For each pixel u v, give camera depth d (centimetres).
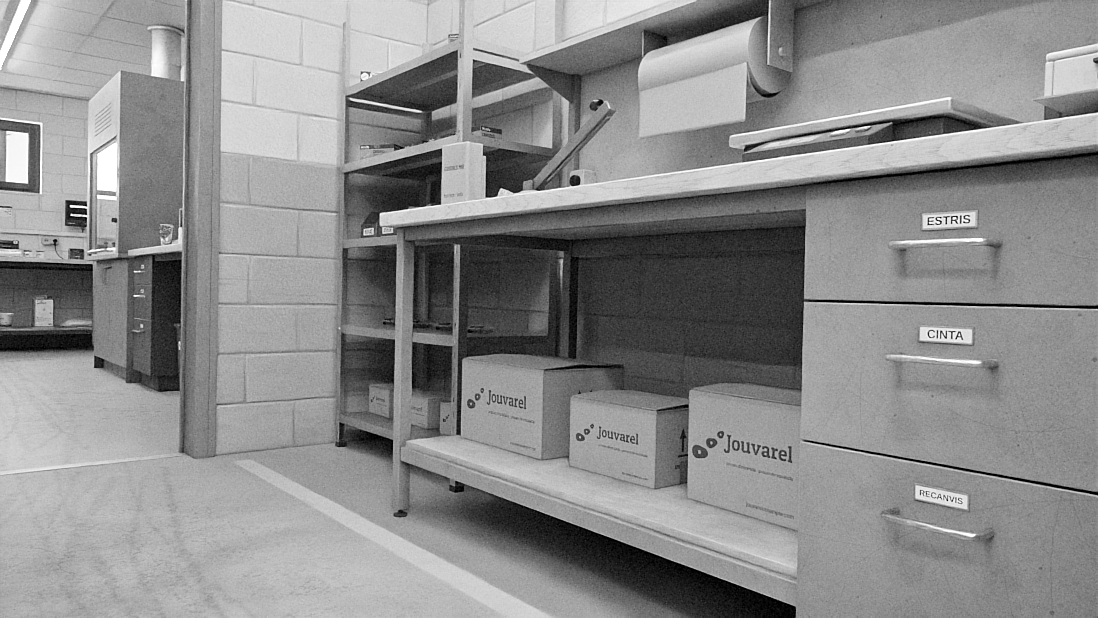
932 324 111.6
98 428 369.9
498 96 324.6
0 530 216.0
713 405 169.4
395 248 355.0
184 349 319.3
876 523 117.8
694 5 209.6
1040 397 101.0
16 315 808.0
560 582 185.5
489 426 230.6
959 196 108.9
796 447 152.7
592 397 200.8
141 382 536.5
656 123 220.4
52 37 629.8
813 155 122.6
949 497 109.4
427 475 289.7
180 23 588.4
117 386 522.1
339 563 195.2
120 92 532.9
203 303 309.6
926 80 184.2
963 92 177.7
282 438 331.7
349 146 347.2
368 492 263.7
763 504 158.7
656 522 156.5
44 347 820.6
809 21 208.2
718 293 235.4
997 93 172.2
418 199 369.1
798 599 128.0
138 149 540.4
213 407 312.9
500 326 322.0
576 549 209.7
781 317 218.3
